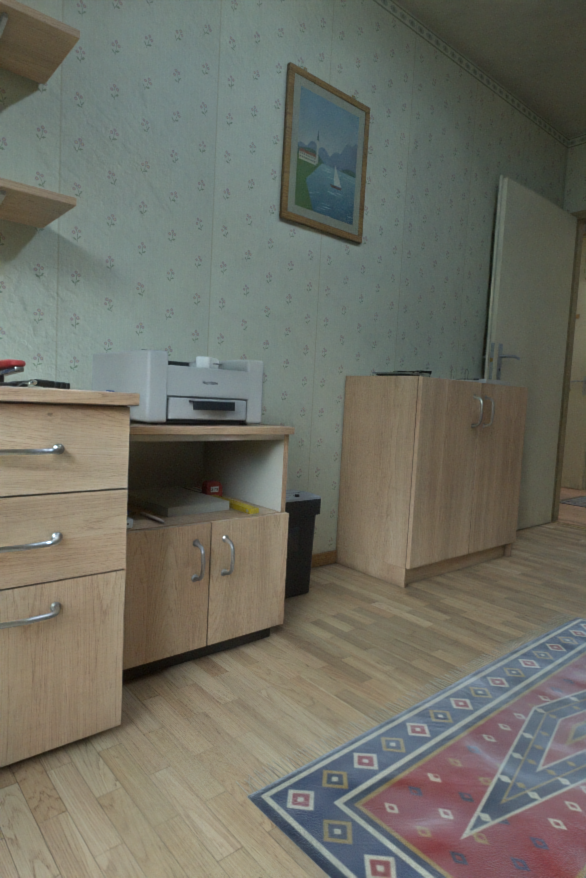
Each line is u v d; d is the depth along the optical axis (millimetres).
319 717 1299
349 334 2479
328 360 2410
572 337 3708
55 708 1084
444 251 2875
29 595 1033
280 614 1690
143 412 1397
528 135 3305
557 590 2312
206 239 1970
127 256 1790
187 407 1455
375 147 2478
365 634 1776
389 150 2539
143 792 1027
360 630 1805
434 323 2876
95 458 1091
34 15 1287
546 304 3383
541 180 3452
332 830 953
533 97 3186
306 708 1334
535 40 2695
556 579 2464
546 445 3553
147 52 1772
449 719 1309
